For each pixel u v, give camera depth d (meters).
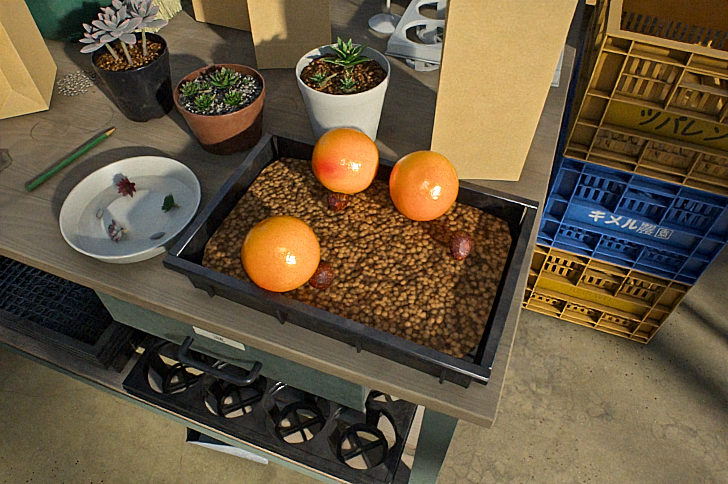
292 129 0.773
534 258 1.323
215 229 0.605
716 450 1.209
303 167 0.667
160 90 0.757
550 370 1.343
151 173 0.709
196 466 1.194
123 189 0.675
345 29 0.951
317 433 1.044
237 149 0.733
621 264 1.211
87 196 0.677
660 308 1.274
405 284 0.553
